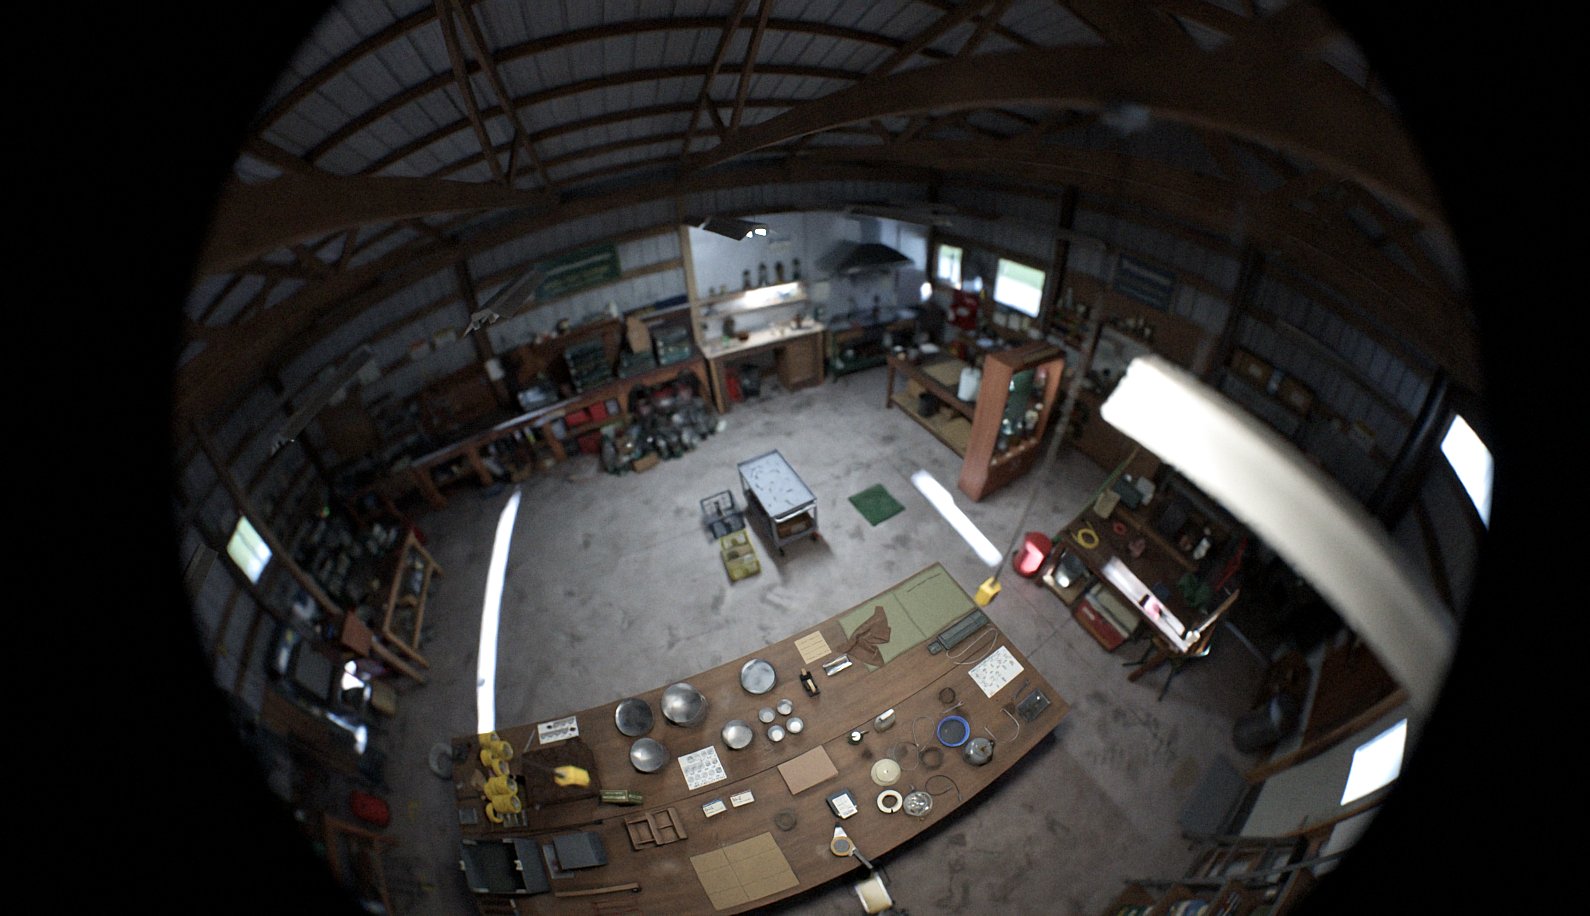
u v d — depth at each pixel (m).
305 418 0.791
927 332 7.257
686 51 1.839
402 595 2.504
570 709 2.321
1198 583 2.117
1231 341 2.688
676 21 1.430
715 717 1.792
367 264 1.395
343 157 0.716
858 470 4.732
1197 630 1.767
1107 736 2.019
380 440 3.411
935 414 5.227
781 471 3.899
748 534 3.973
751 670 2.023
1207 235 2.600
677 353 5.147
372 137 0.817
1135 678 2.294
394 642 1.859
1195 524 2.573
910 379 5.460
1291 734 1.052
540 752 1.333
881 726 1.651
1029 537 3.321
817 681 1.993
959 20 1.583
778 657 2.116
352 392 2.838
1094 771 1.819
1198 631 1.759
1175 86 0.296
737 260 5.246
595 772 1.389
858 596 3.373
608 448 4.718
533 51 1.112
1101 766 1.834
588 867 0.913
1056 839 1.467
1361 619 0.156
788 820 1.336
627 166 3.536
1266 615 2.156
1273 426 2.411
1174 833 1.124
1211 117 0.275
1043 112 3.375
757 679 1.978
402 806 0.924
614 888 0.861
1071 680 2.494
